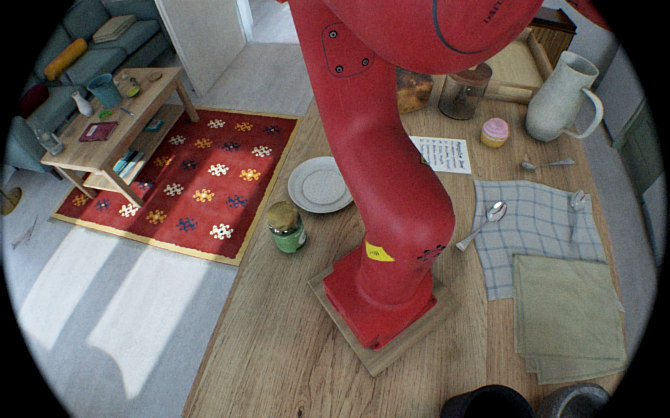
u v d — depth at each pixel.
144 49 2.354
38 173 1.980
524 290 0.464
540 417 0.326
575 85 0.519
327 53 0.214
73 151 1.440
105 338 1.303
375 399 0.399
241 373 0.425
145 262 1.525
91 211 1.732
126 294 1.428
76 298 1.419
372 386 0.408
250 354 0.440
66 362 1.231
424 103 0.714
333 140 0.290
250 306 0.481
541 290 0.462
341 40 0.205
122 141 1.470
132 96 1.642
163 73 1.793
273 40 2.779
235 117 2.136
